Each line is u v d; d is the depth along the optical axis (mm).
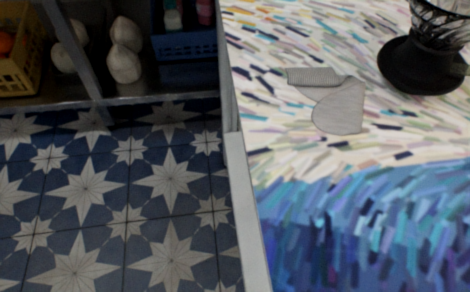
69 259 1179
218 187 1321
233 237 1216
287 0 575
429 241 358
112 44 1471
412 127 435
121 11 1588
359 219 370
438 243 357
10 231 1233
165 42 1336
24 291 1128
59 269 1162
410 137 427
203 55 1408
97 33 1507
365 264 345
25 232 1230
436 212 375
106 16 1607
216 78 1369
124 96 1317
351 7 564
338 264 345
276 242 356
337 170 402
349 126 429
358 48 512
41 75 1372
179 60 1423
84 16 1567
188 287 1129
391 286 335
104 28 1549
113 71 1293
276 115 446
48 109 1315
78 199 1296
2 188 1322
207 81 1360
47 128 1471
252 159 410
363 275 340
